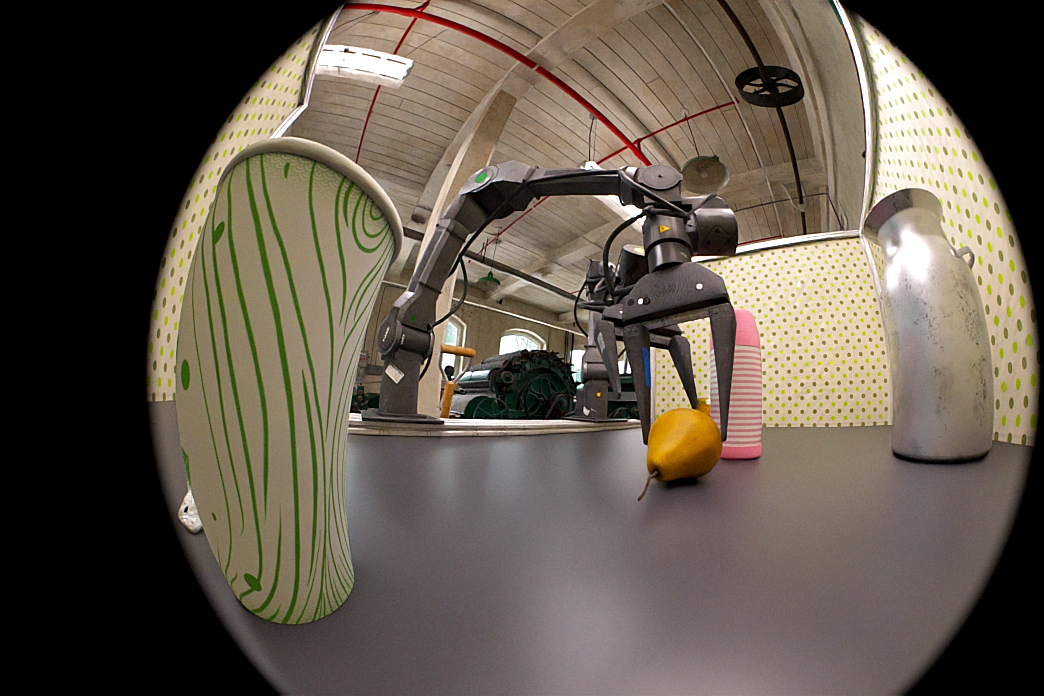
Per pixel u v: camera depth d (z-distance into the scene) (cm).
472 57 118.5
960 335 8.0
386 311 539.7
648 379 25.5
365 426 28.5
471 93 167.1
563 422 62.4
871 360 54.8
